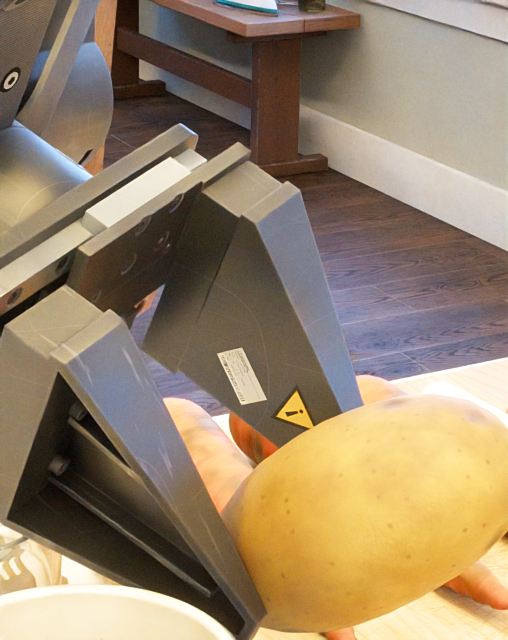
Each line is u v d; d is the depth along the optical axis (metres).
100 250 0.445
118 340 0.427
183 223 0.488
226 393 0.511
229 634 0.420
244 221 0.477
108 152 4.753
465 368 0.792
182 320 0.508
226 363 0.505
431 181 4.213
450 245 4.007
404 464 0.430
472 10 3.949
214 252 0.489
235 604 0.443
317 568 0.436
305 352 0.486
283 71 4.447
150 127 5.031
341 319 3.522
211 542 0.438
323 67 4.621
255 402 0.506
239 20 4.248
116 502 0.458
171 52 4.972
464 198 4.097
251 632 0.448
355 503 0.430
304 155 4.605
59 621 0.442
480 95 4.000
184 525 0.432
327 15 4.335
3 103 0.468
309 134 4.715
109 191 0.465
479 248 3.989
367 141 4.451
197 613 0.429
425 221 4.185
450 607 0.577
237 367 0.503
